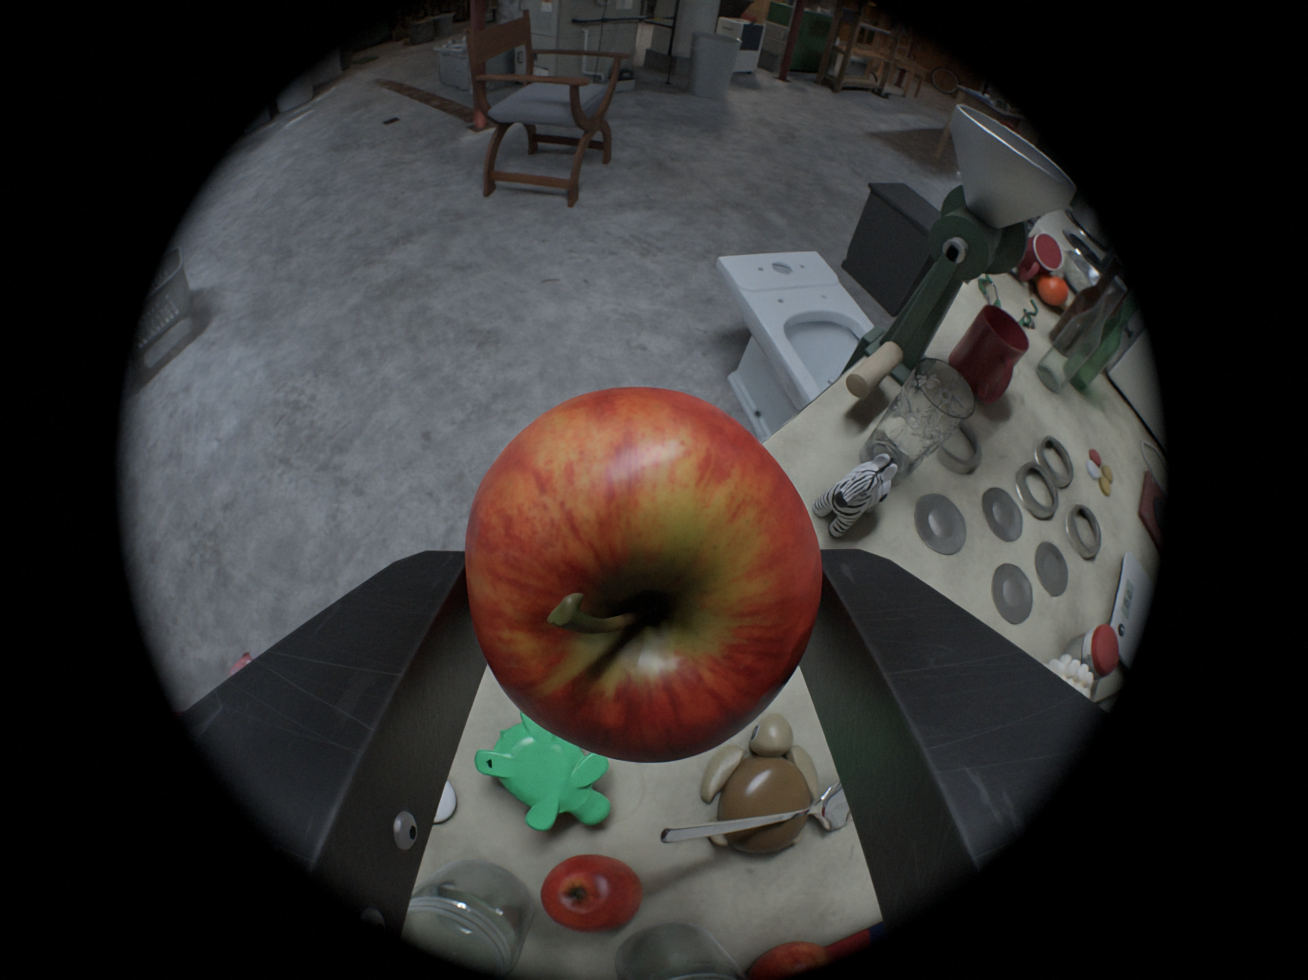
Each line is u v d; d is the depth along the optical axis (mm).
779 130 3009
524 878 285
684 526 67
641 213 2169
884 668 62
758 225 2226
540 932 260
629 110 2905
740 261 1409
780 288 1372
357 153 2466
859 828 59
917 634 68
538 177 2072
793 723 365
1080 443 568
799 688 380
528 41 1833
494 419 1529
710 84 3094
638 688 71
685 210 2221
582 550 67
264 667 58
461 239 1976
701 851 308
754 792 308
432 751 67
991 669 58
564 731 74
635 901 246
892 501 478
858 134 3298
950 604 75
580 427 74
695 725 70
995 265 448
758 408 1596
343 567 1244
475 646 94
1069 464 531
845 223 2372
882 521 465
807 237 2231
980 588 437
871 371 476
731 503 70
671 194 2291
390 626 72
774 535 72
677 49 3309
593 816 292
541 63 2778
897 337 498
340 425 1465
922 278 1815
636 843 309
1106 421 610
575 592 68
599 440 71
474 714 347
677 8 2692
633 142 2599
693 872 299
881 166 2967
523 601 69
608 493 67
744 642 71
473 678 91
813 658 91
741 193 2380
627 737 71
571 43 2620
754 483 73
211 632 1068
